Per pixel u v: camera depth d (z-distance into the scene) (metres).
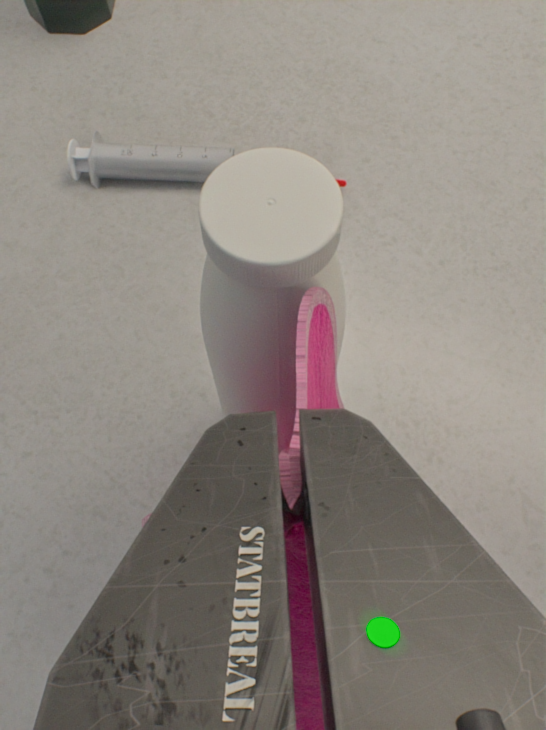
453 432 0.338
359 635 0.088
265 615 0.092
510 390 0.347
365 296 0.373
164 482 0.329
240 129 0.428
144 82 0.448
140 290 0.377
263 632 0.089
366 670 0.084
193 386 0.351
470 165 0.412
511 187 0.404
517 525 0.317
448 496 0.324
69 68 0.454
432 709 0.079
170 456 0.335
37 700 0.289
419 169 0.412
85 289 0.378
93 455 0.336
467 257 0.383
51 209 0.403
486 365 0.354
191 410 0.345
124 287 0.378
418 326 0.364
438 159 0.415
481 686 0.082
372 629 0.089
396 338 0.361
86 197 0.407
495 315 0.366
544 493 0.324
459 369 0.353
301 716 0.226
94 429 0.342
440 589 0.094
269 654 0.086
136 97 0.442
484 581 0.095
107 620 0.092
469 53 0.454
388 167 0.413
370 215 0.397
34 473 0.332
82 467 0.333
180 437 0.339
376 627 0.089
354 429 0.128
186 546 0.104
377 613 0.091
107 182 0.411
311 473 0.117
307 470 0.118
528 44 0.457
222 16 0.474
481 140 0.421
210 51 0.459
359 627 0.089
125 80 0.449
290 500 0.128
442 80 0.444
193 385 0.351
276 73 0.449
